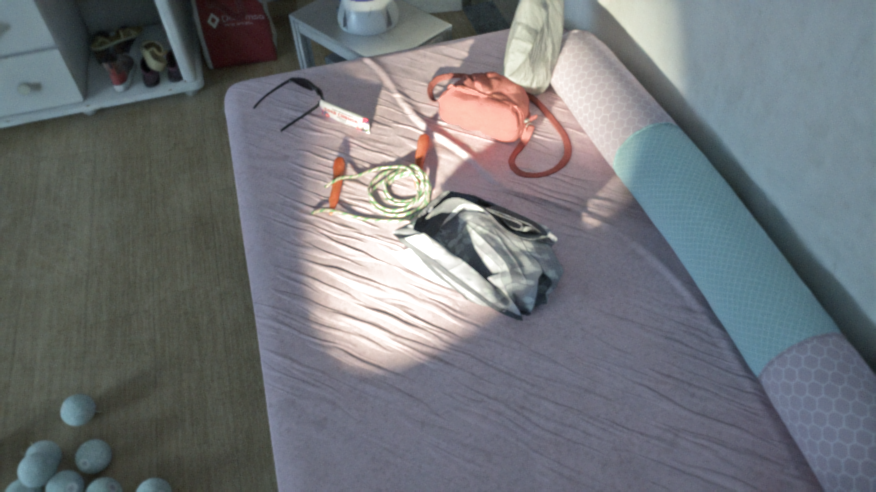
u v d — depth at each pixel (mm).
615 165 1515
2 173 2493
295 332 1321
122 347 1985
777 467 1116
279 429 1197
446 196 1488
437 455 1152
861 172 1099
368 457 1154
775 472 1112
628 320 1312
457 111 1649
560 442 1160
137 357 1961
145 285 2131
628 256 1415
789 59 1195
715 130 1455
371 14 2217
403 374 1255
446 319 1329
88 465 1691
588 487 1109
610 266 1399
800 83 1183
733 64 1346
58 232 2291
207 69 2872
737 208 1307
